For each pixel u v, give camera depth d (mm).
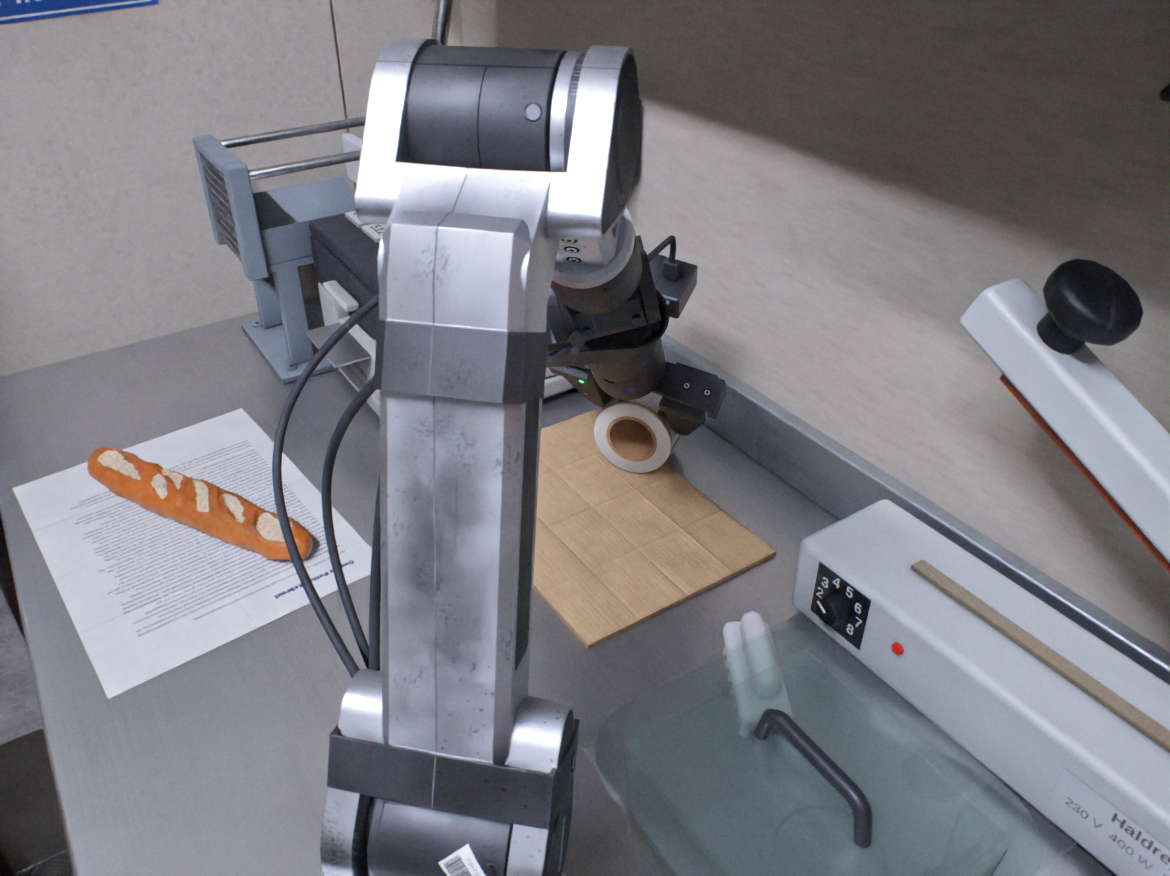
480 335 304
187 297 1061
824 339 744
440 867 355
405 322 309
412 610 339
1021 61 536
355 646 647
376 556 391
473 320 304
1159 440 450
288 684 618
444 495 323
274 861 511
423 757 354
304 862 510
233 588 695
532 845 348
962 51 566
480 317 303
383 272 309
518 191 316
